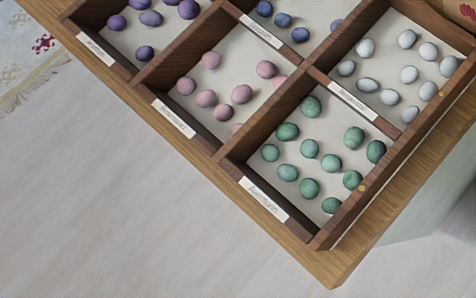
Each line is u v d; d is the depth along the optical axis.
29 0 0.470
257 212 0.380
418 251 1.228
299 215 0.354
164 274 1.254
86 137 1.407
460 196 1.142
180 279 1.246
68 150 1.397
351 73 0.404
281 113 0.385
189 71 0.422
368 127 0.392
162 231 1.294
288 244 0.370
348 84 0.407
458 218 1.249
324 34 0.426
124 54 0.433
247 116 0.403
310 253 0.366
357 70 0.411
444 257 1.218
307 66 0.375
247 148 0.376
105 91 1.456
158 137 1.391
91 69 0.437
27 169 1.385
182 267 1.257
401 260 1.223
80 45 0.447
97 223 1.314
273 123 0.385
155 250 1.277
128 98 0.424
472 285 1.190
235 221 1.289
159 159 1.367
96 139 1.403
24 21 1.564
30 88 1.479
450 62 0.388
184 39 0.393
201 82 0.418
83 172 1.369
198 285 1.238
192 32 0.395
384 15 0.428
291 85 0.371
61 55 1.510
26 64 1.505
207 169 0.396
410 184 0.379
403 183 0.380
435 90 0.386
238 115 0.404
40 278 1.273
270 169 0.386
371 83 0.391
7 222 1.334
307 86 0.393
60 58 1.499
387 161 0.344
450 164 0.554
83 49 0.445
